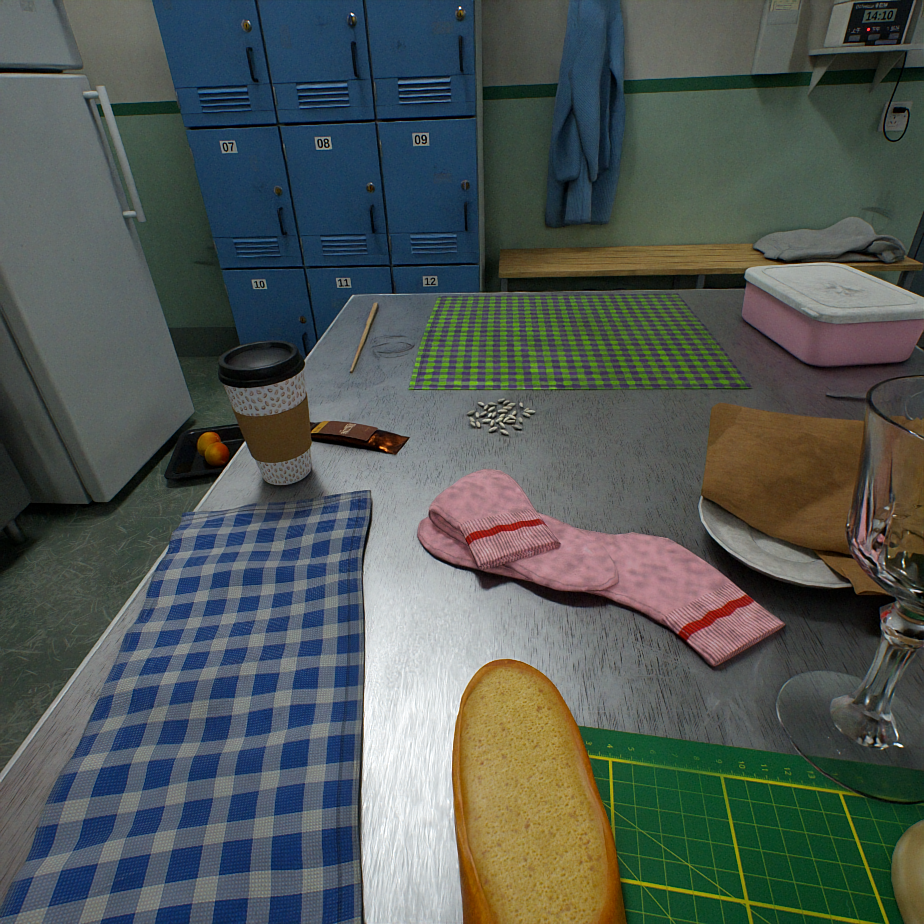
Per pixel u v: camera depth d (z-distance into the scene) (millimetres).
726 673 318
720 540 378
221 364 428
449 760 283
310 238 1930
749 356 666
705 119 2032
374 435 535
